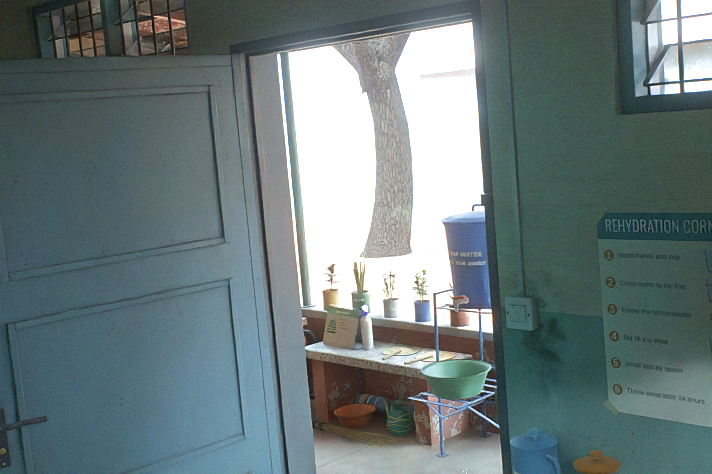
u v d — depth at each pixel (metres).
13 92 2.755
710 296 2.199
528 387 2.611
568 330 2.491
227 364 3.269
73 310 2.894
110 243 2.970
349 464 5.091
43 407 2.850
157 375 3.095
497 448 5.142
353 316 5.760
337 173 17.814
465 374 4.950
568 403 2.525
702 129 2.156
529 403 2.616
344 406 5.856
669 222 2.244
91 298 2.936
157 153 3.064
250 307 3.322
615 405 2.422
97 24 6.759
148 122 3.039
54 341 2.864
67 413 2.900
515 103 2.504
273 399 3.400
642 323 2.334
